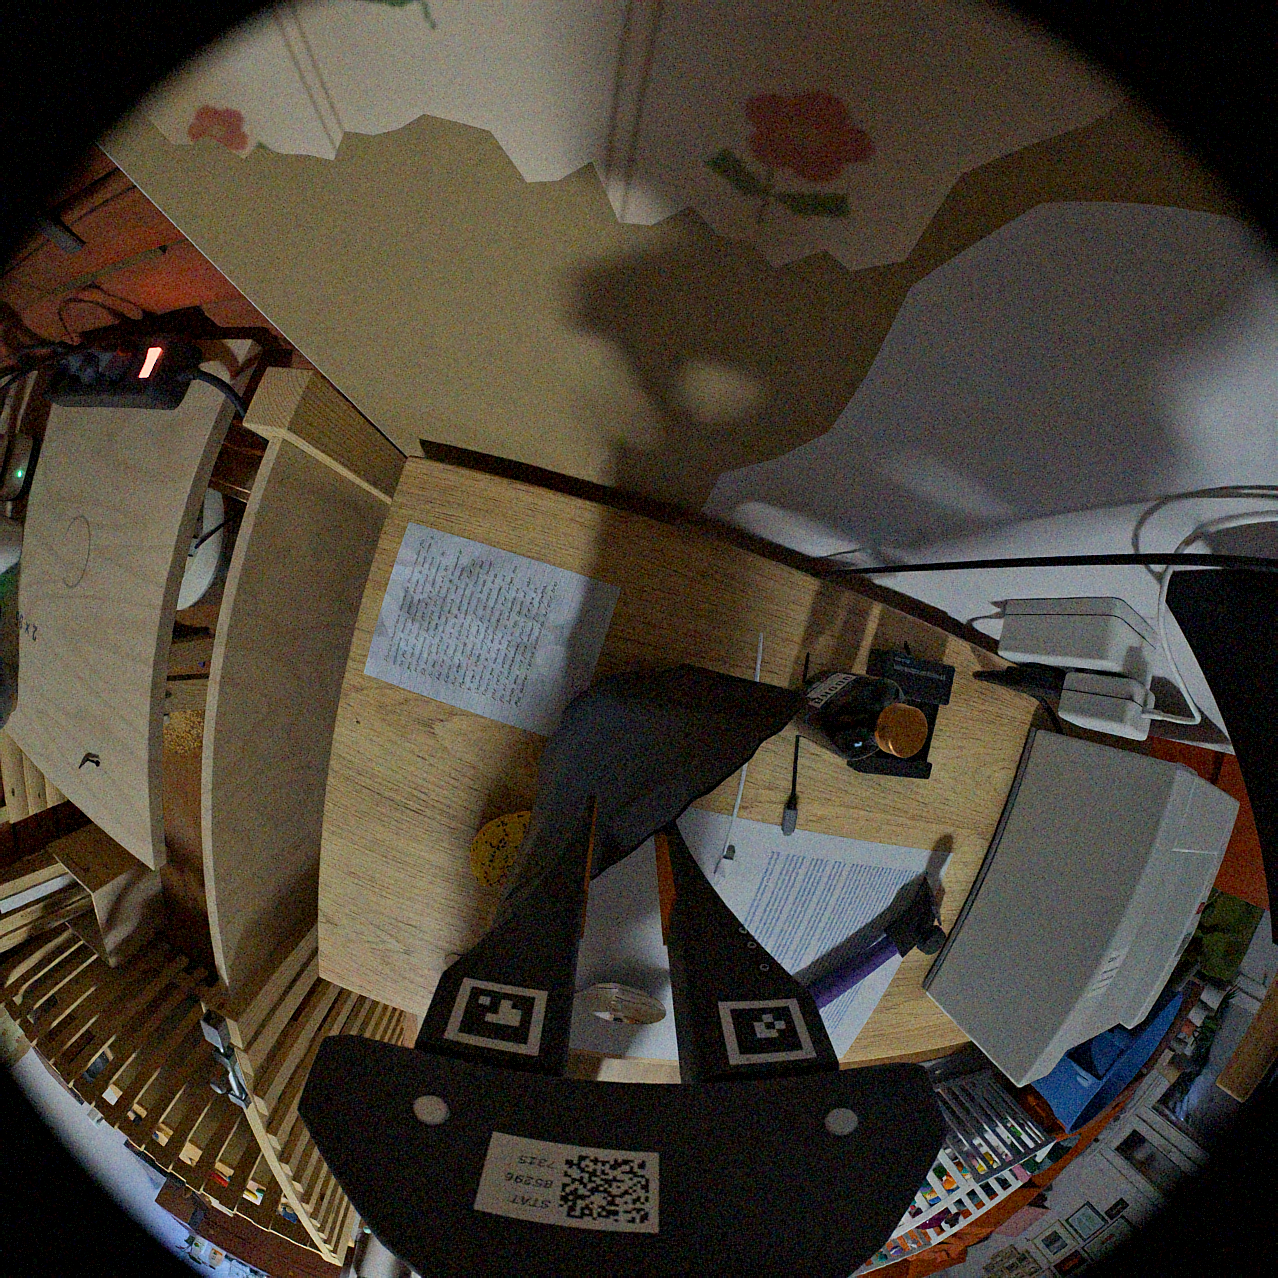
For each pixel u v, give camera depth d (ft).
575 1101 0.190
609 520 1.276
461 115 0.207
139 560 0.809
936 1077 4.633
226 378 0.808
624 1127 0.176
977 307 0.300
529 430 1.017
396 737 1.249
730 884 1.382
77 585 0.768
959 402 0.456
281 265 0.416
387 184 0.291
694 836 1.358
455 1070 0.195
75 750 0.792
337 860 1.246
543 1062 0.235
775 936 1.415
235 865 1.004
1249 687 0.307
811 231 0.298
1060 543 0.648
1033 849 1.283
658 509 1.408
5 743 1.602
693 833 1.357
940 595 1.276
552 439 1.044
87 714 0.799
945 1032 1.585
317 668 1.387
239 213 0.277
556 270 0.445
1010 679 1.068
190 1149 1.274
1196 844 0.862
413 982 1.295
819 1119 0.179
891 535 0.986
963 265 0.261
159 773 0.898
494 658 1.266
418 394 0.907
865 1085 0.199
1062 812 1.212
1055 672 0.927
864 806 1.417
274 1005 1.132
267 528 0.923
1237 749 0.313
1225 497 0.267
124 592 0.806
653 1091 0.202
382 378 0.838
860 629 1.375
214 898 0.891
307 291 0.496
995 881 1.399
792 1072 0.243
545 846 0.709
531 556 1.260
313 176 0.254
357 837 1.250
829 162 0.214
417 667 1.243
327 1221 1.061
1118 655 0.698
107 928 2.242
